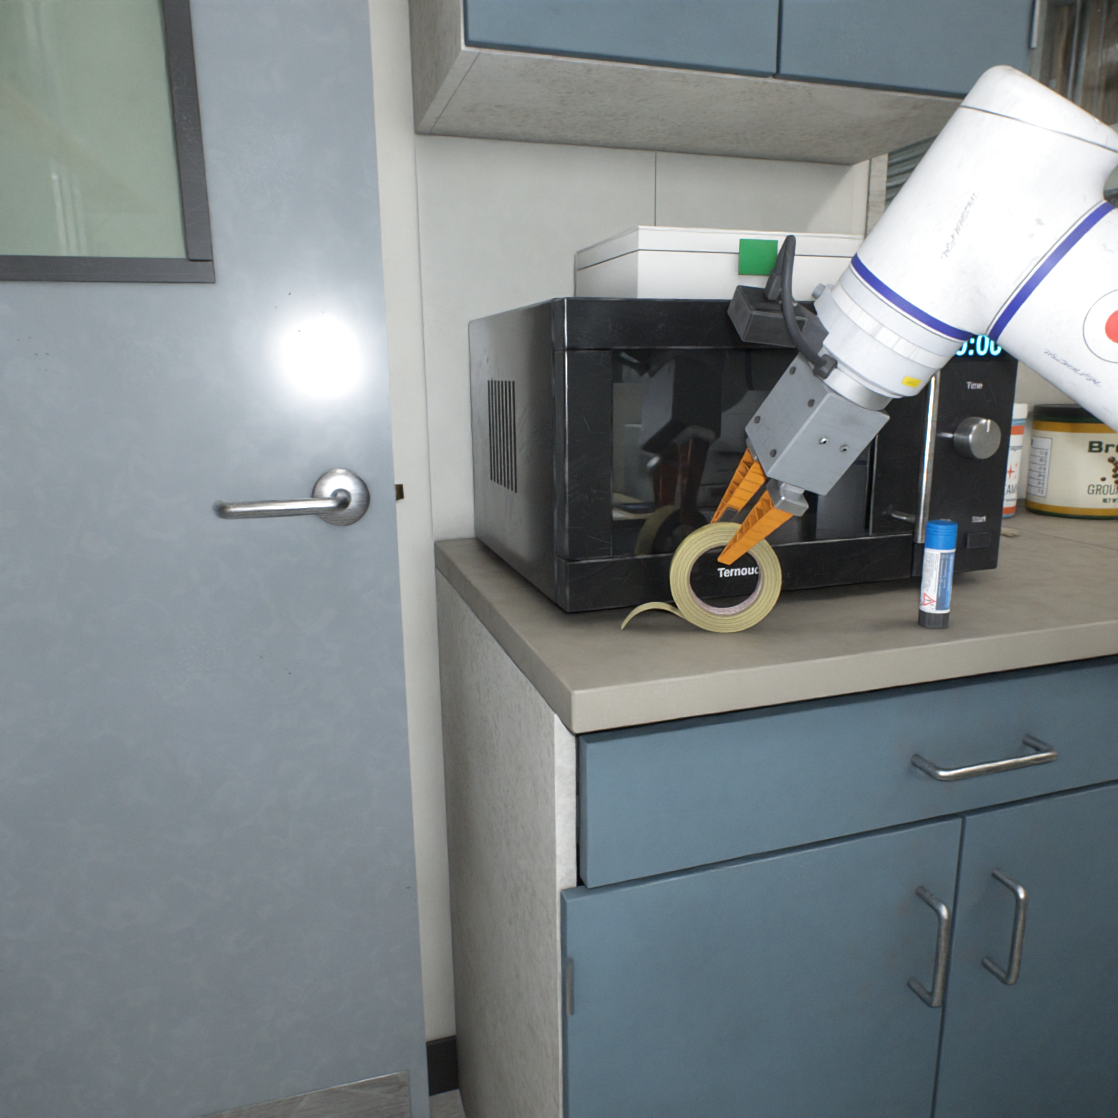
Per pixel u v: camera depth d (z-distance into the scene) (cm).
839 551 84.5
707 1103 77.8
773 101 95.4
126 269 85.5
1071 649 76.7
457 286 112.1
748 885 74.0
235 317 89.5
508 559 96.0
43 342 85.2
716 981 75.2
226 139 85.9
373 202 90.9
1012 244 51.5
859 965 80.2
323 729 101.5
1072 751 83.1
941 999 79.0
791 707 72.7
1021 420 126.8
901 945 81.3
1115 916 90.4
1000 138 50.3
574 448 73.7
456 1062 136.7
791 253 56.4
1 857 94.4
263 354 91.0
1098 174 50.7
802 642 72.4
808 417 62.8
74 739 93.9
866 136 110.4
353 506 96.1
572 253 115.9
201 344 89.2
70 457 88.0
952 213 52.8
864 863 77.7
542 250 114.6
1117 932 91.1
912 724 76.0
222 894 102.3
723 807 71.4
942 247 53.7
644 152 116.1
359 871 106.6
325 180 89.1
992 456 88.0
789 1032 79.2
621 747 67.2
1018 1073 90.8
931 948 82.7
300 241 89.7
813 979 78.7
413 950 111.0
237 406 91.4
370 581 99.3
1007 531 117.5
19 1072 100.0
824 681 68.9
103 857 97.5
